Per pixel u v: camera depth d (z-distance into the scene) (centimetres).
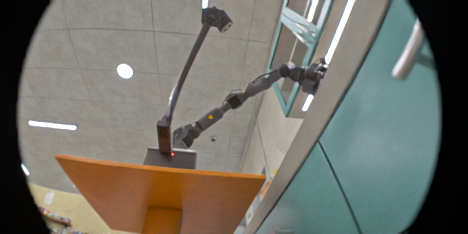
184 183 43.7
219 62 253.0
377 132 18.7
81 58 239.3
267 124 251.4
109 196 48.5
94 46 229.9
